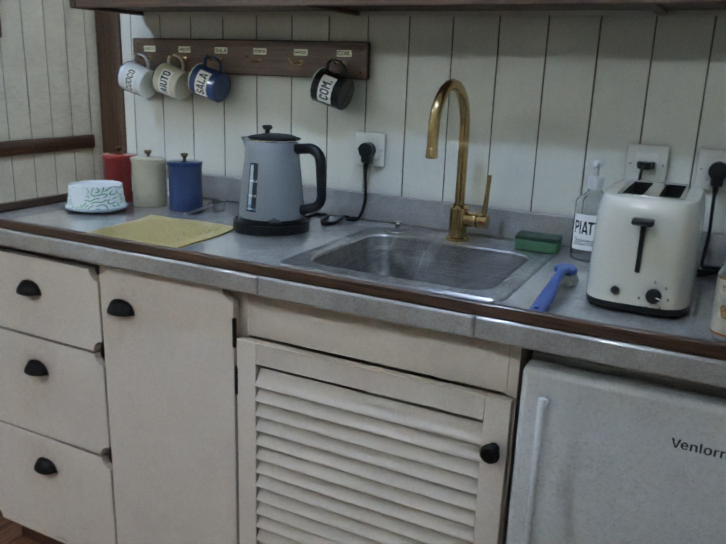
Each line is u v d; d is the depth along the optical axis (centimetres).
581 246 151.3
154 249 143.6
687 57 146.8
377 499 136.4
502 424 120.1
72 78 324.9
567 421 113.8
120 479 167.3
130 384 158.5
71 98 326.1
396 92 176.8
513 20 160.5
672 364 103.2
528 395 115.8
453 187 175.7
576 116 159.1
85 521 176.9
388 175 182.8
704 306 124.5
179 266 141.1
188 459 155.7
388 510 135.0
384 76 177.3
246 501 150.7
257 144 162.2
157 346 152.2
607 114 156.1
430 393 125.0
